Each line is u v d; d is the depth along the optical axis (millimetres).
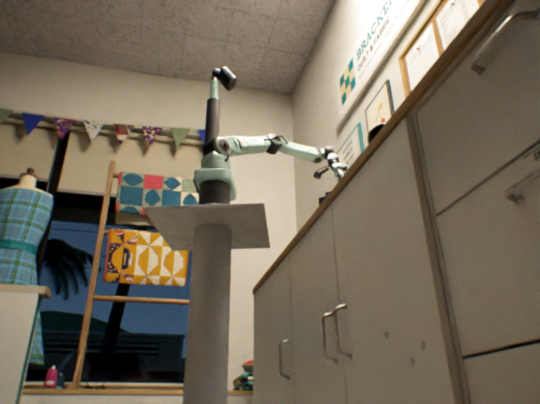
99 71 3627
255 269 3210
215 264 1347
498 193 731
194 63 3624
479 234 765
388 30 2194
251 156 3611
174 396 2315
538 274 639
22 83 3421
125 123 3435
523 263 667
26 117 3269
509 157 716
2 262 2529
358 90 2480
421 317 871
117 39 3394
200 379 1204
